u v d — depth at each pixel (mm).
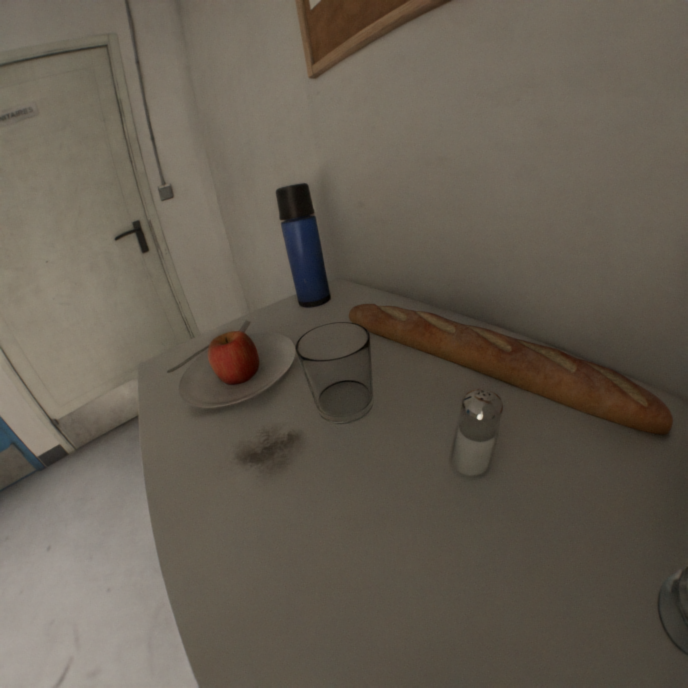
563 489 200
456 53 271
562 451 233
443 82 313
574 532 166
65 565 693
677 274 202
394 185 493
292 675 118
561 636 108
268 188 889
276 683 113
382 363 411
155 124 1042
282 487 257
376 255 628
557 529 173
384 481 249
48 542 766
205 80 912
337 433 309
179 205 1308
